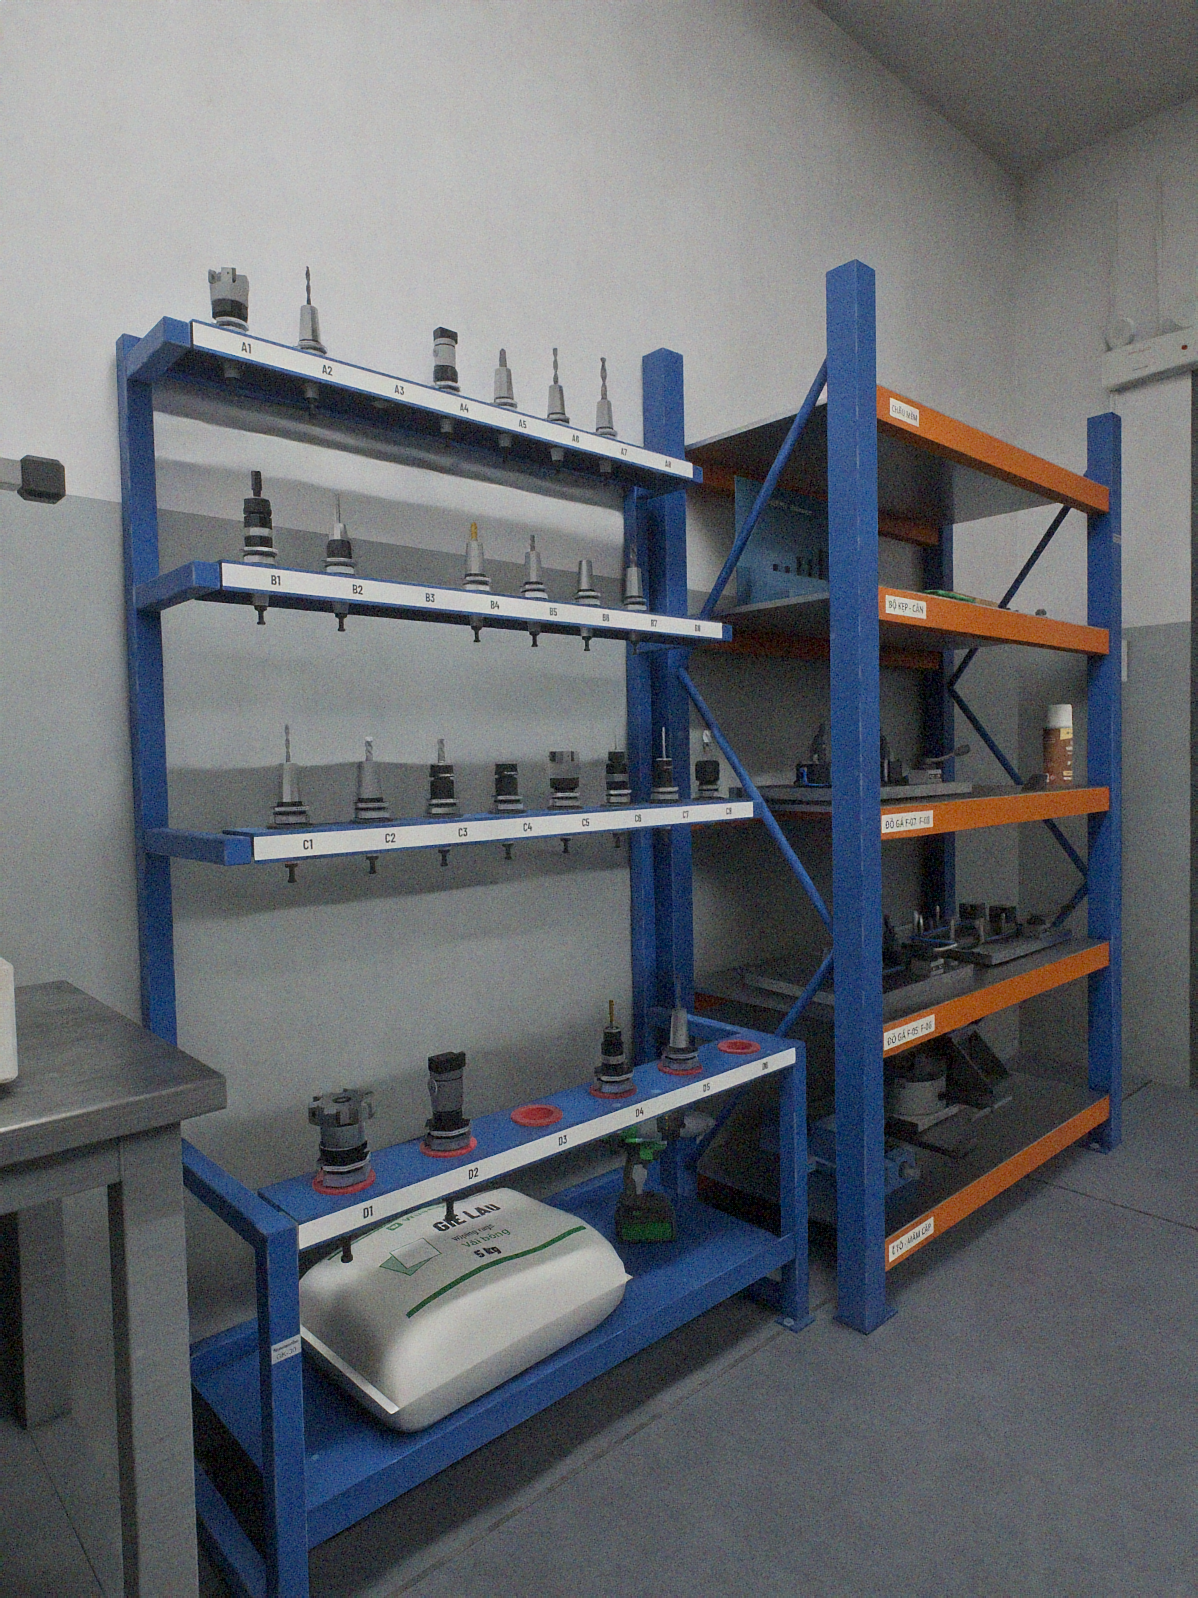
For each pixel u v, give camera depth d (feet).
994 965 6.938
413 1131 5.303
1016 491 7.522
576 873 6.077
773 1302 5.609
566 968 6.032
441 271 5.345
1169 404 9.047
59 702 4.099
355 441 5.009
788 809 5.867
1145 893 9.376
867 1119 5.344
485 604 4.538
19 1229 3.770
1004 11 7.729
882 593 5.419
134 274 4.275
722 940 7.039
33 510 4.023
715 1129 6.244
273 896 4.746
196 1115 2.718
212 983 4.551
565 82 5.925
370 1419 4.077
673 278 6.593
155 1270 2.742
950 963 6.687
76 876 4.152
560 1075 6.012
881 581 8.406
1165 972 9.273
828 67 7.770
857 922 5.309
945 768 8.751
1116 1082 7.828
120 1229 2.711
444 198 5.352
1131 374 9.067
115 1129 2.574
